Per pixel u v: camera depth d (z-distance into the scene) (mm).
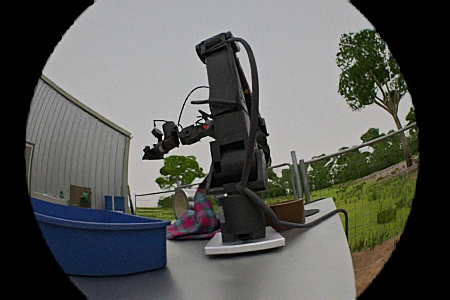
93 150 3343
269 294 64
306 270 82
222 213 190
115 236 91
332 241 118
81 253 61
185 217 350
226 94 244
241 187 182
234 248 152
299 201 252
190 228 323
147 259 107
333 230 151
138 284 75
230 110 237
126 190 3920
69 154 2665
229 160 221
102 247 78
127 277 82
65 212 194
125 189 3902
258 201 175
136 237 106
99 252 74
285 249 143
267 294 65
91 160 3225
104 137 3712
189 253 171
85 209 245
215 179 249
